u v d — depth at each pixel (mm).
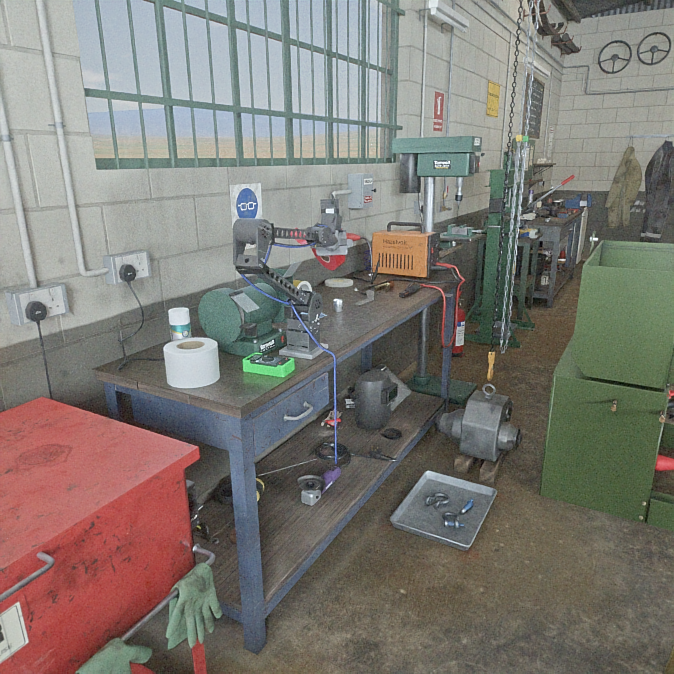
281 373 1632
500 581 2055
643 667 1702
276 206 2441
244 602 1715
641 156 7820
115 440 1237
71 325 1641
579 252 8048
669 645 1778
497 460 2748
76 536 958
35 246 1508
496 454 2707
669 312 2102
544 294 5807
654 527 2346
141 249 1827
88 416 1356
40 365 1573
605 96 7836
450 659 1737
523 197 6934
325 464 2559
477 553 2202
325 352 1847
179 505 1202
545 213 6439
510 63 5477
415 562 2157
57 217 1552
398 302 2485
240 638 1822
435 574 2093
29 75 1428
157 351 1874
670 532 2313
